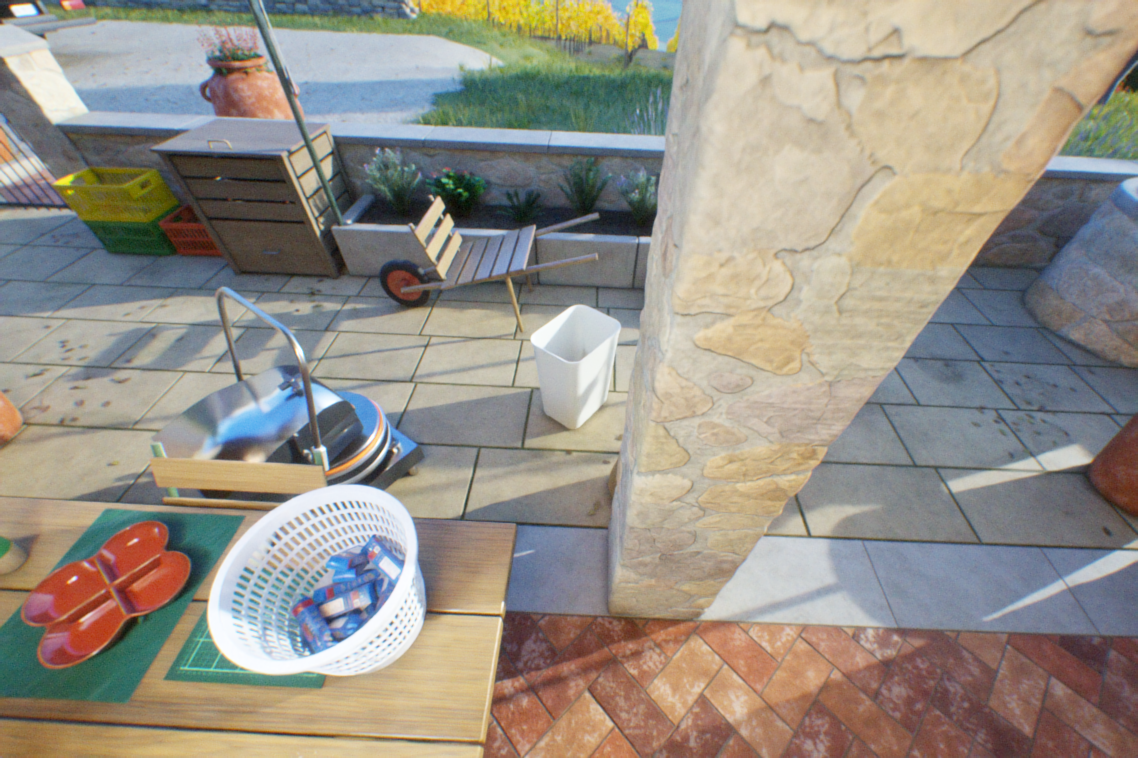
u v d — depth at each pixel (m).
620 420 2.269
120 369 2.409
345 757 0.726
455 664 0.826
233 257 3.012
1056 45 0.379
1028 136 0.425
